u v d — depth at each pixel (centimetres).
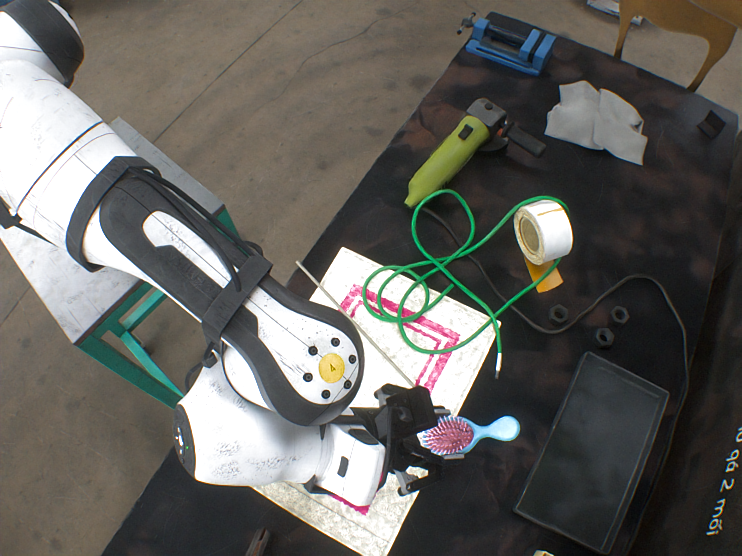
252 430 45.6
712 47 112.8
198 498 74.5
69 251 38.2
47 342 175.5
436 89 110.9
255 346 38.3
